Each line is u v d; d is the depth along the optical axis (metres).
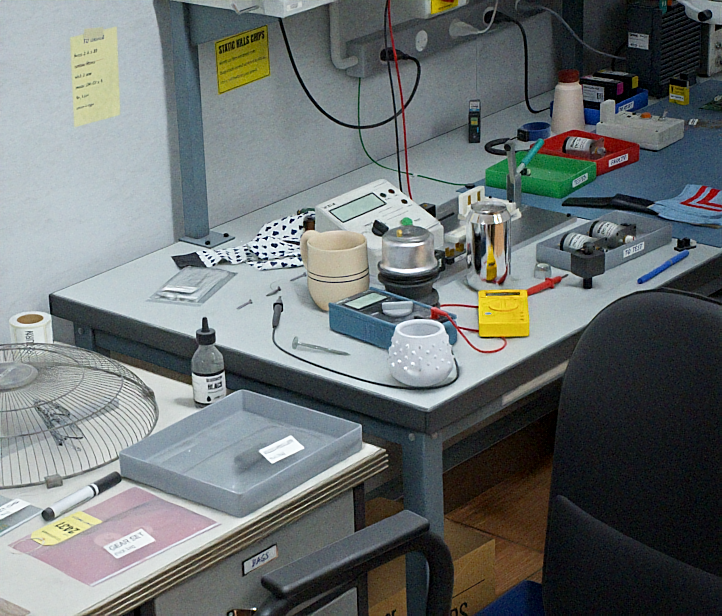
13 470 2.805
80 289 3.275
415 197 3.563
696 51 4.025
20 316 3.187
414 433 2.822
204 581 2.616
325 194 3.613
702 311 2.507
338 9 3.606
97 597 2.468
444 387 2.827
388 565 3.551
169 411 2.945
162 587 2.525
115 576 2.511
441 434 2.838
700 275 3.178
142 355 3.193
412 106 3.859
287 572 2.650
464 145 3.810
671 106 3.927
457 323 3.032
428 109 3.895
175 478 2.685
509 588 3.935
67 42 3.220
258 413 2.900
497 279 3.115
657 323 2.553
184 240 3.439
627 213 3.322
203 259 3.350
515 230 3.346
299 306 3.140
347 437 2.751
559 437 2.724
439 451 2.843
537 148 3.441
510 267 3.127
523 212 3.422
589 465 2.670
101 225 3.362
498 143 3.793
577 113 3.811
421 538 2.748
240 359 2.995
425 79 3.868
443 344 2.800
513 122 3.917
